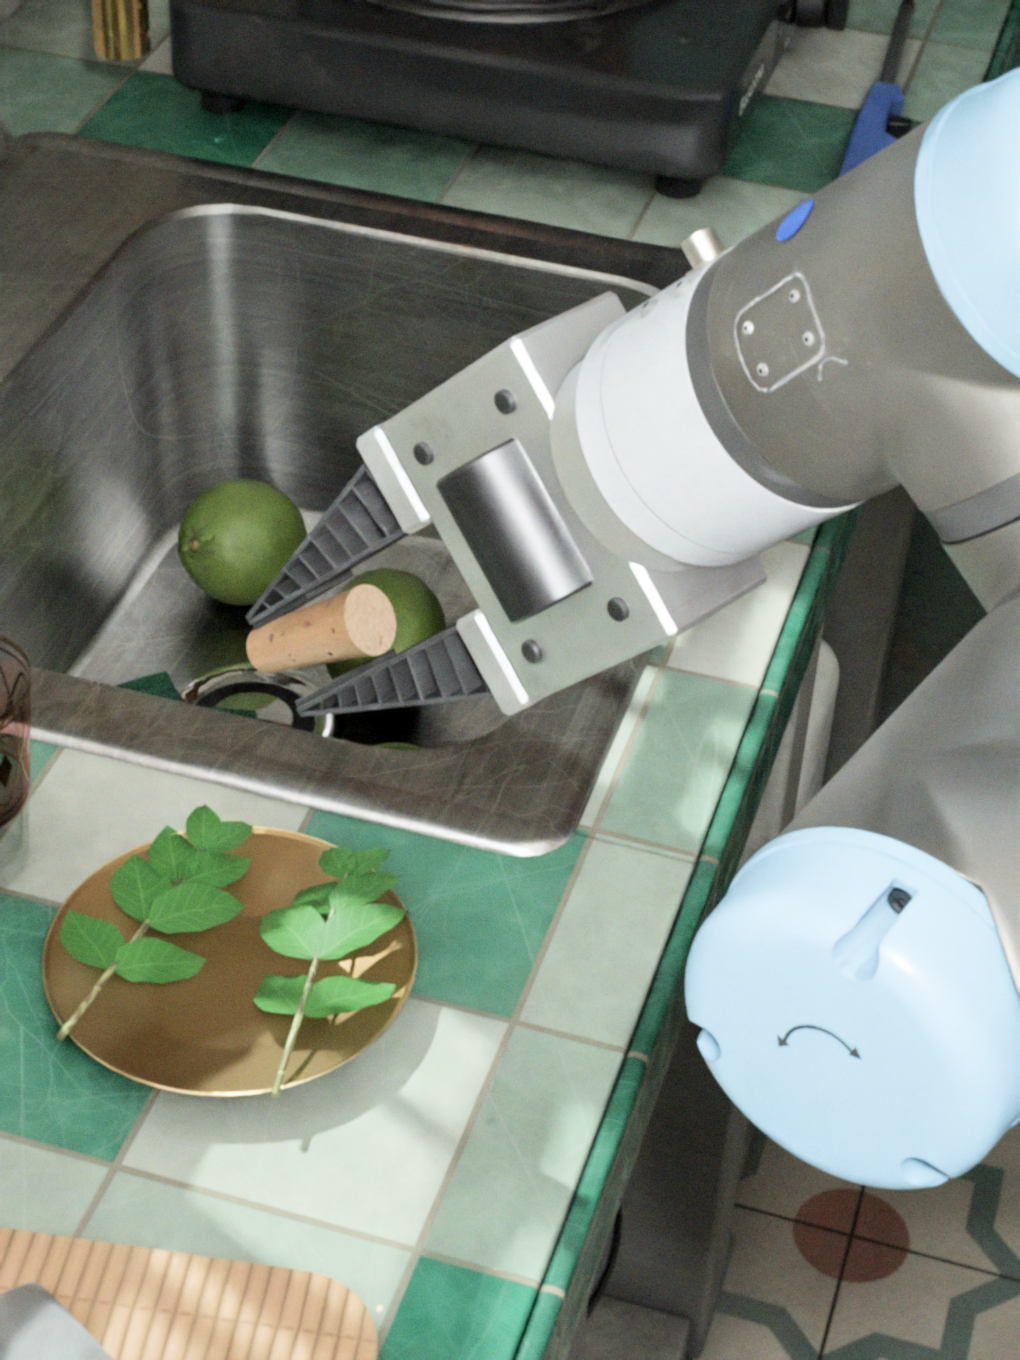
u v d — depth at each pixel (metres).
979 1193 1.894
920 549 2.020
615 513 0.575
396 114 1.290
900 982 0.409
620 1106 0.821
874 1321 1.801
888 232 0.486
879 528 1.928
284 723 1.215
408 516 0.649
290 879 0.883
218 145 1.311
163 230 1.250
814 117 1.362
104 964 0.836
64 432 1.194
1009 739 0.446
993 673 0.465
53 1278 0.755
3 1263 0.758
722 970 0.432
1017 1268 1.842
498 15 1.286
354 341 1.282
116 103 1.343
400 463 0.645
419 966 0.865
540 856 0.909
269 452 1.335
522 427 0.599
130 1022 0.833
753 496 0.544
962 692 0.462
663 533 0.567
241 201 1.262
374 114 1.294
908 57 1.423
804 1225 1.865
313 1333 0.743
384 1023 0.825
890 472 0.525
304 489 1.342
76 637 1.246
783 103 1.373
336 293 1.270
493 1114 0.815
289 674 1.247
